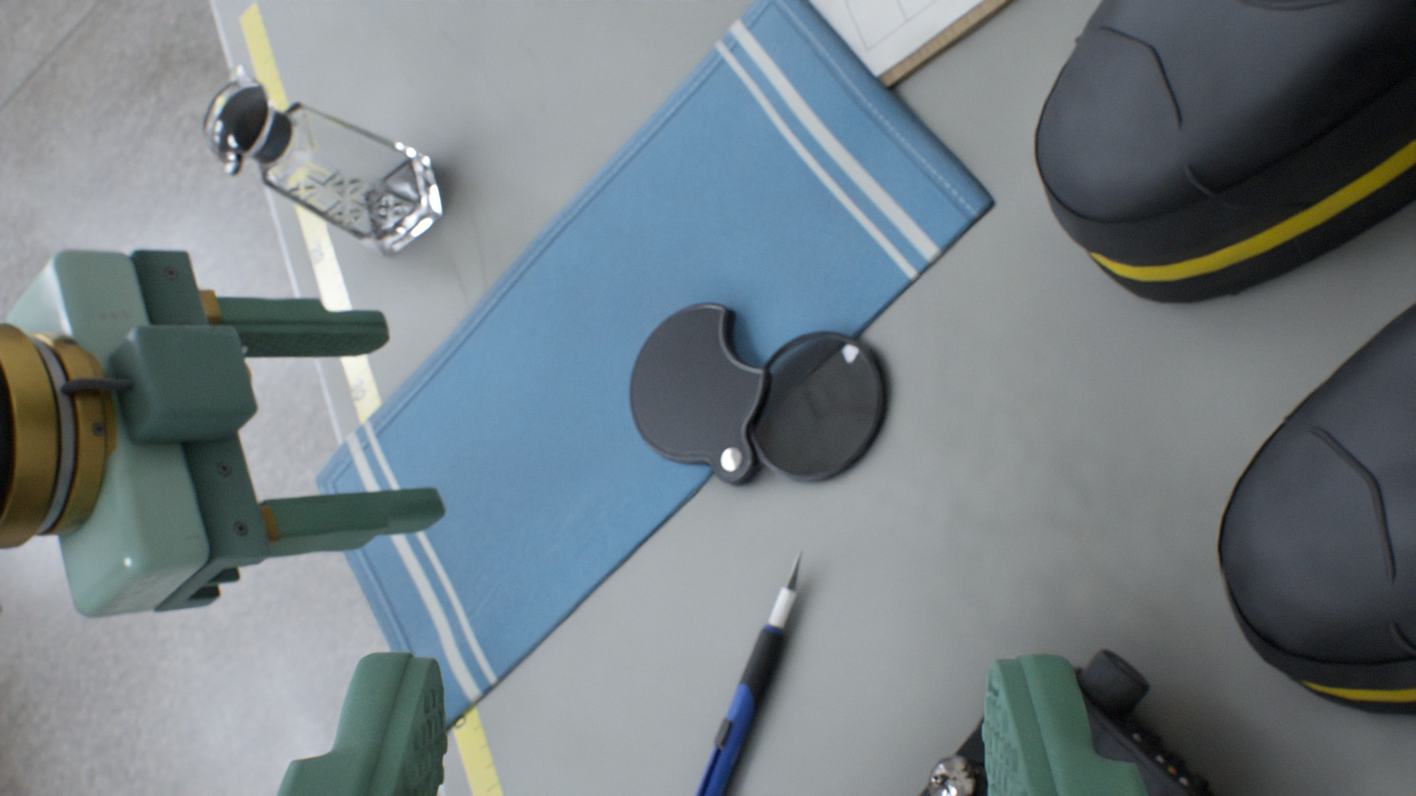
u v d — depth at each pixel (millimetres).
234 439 570
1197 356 656
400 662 237
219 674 2348
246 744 2277
